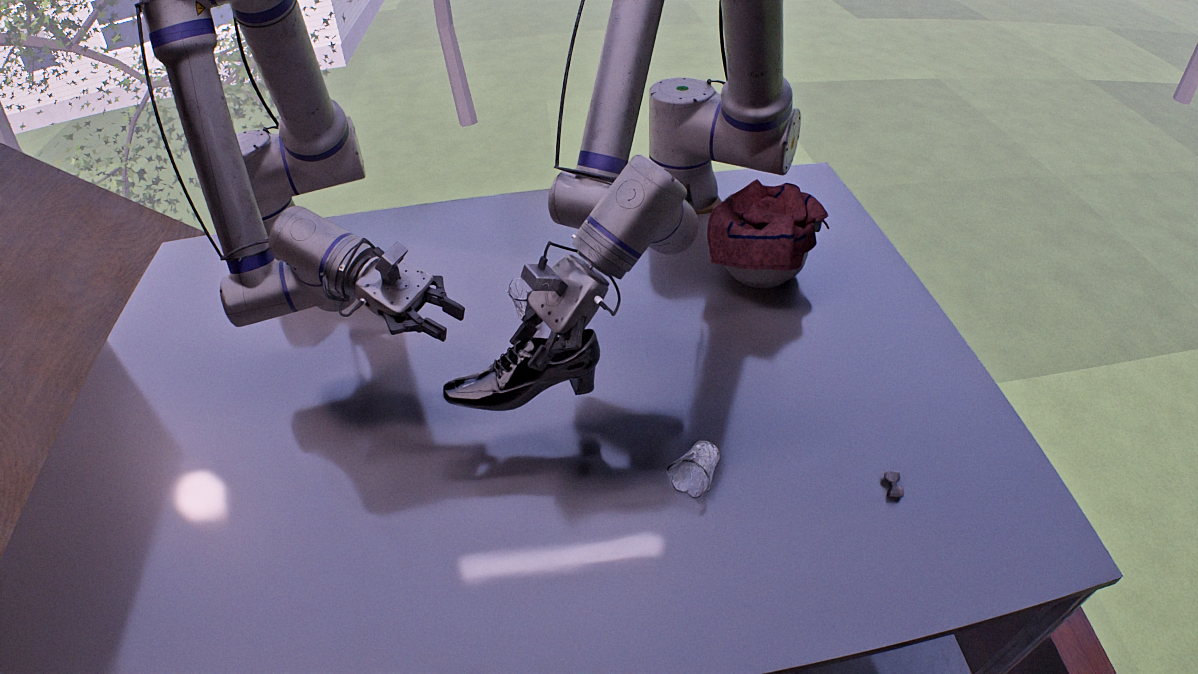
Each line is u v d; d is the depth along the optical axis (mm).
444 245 1601
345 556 989
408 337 1360
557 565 972
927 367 1234
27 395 1477
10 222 1739
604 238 955
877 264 1478
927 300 1379
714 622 895
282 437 1171
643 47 1059
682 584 941
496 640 887
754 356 1278
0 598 905
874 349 1277
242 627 897
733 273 1408
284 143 1394
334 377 1282
